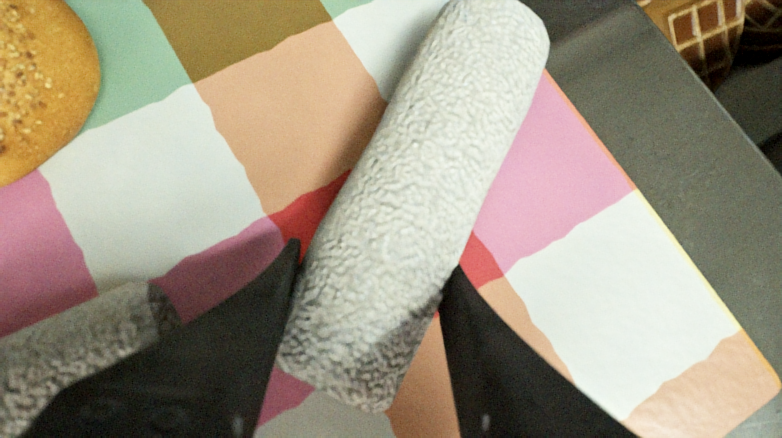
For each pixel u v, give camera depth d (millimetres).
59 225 176
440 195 152
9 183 170
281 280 130
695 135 203
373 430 164
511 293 180
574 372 174
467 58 164
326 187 186
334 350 137
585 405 100
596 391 173
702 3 436
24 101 159
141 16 200
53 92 165
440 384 170
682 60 213
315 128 192
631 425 170
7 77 156
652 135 202
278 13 205
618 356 176
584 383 173
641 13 218
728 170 200
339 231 149
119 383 83
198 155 186
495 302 179
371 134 193
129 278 172
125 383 83
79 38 175
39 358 131
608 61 210
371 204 150
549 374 109
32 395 128
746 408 174
